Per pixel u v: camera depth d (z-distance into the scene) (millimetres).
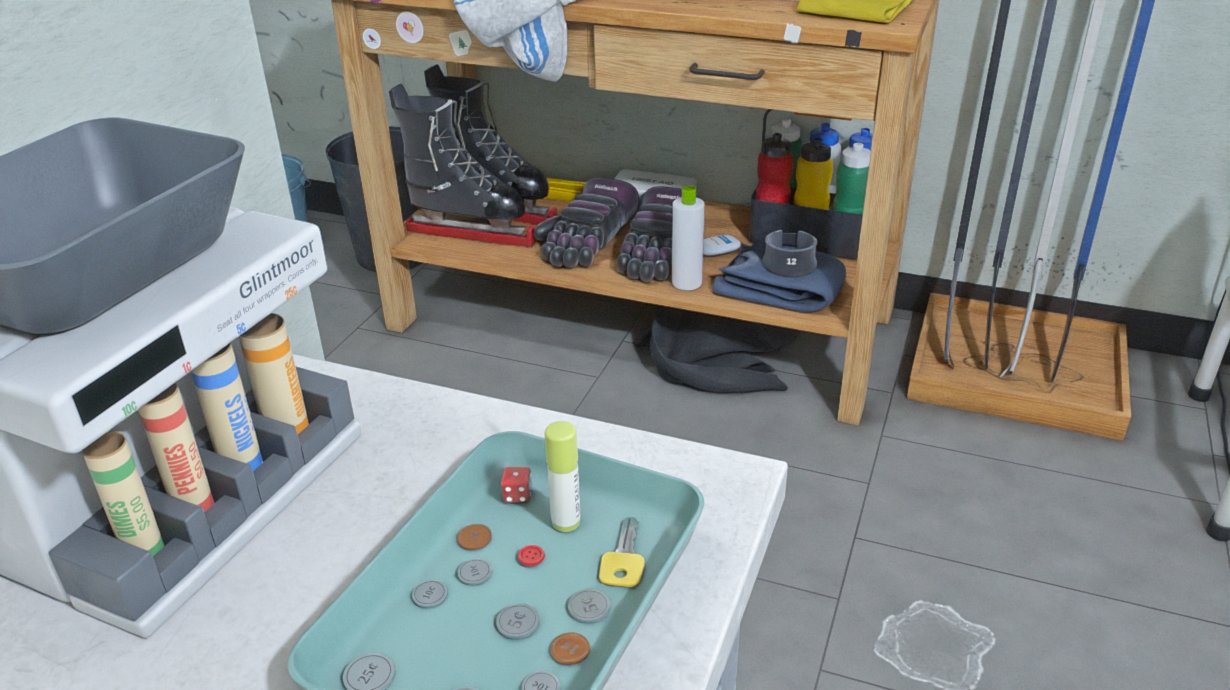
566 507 562
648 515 583
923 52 2059
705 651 507
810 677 1583
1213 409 2120
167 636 521
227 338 523
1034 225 2245
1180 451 2012
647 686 490
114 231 467
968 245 2322
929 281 2399
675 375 2187
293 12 2637
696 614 527
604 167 2552
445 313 2486
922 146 2241
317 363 722
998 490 1928
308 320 887
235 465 566
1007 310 2352
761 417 2125
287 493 595
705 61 1800
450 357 2329
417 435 653
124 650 514
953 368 2193
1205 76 1975
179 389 572
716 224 2375
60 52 607
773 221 2240
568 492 557
